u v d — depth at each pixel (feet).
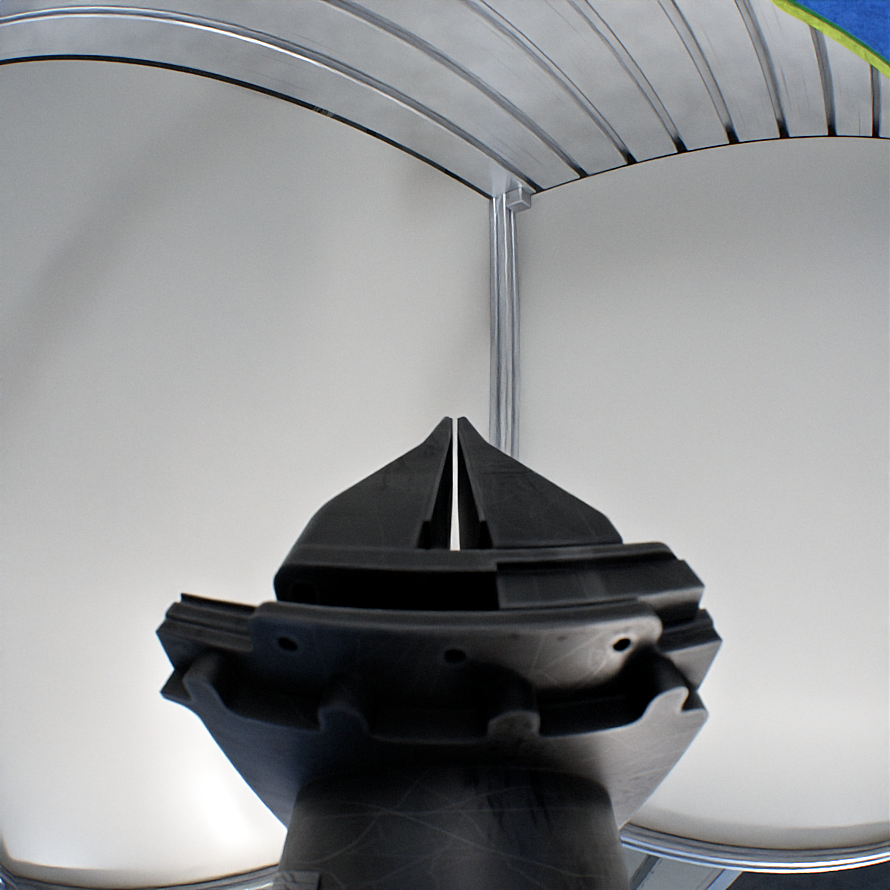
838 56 0.221
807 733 0.537
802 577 0.658
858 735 0.410
